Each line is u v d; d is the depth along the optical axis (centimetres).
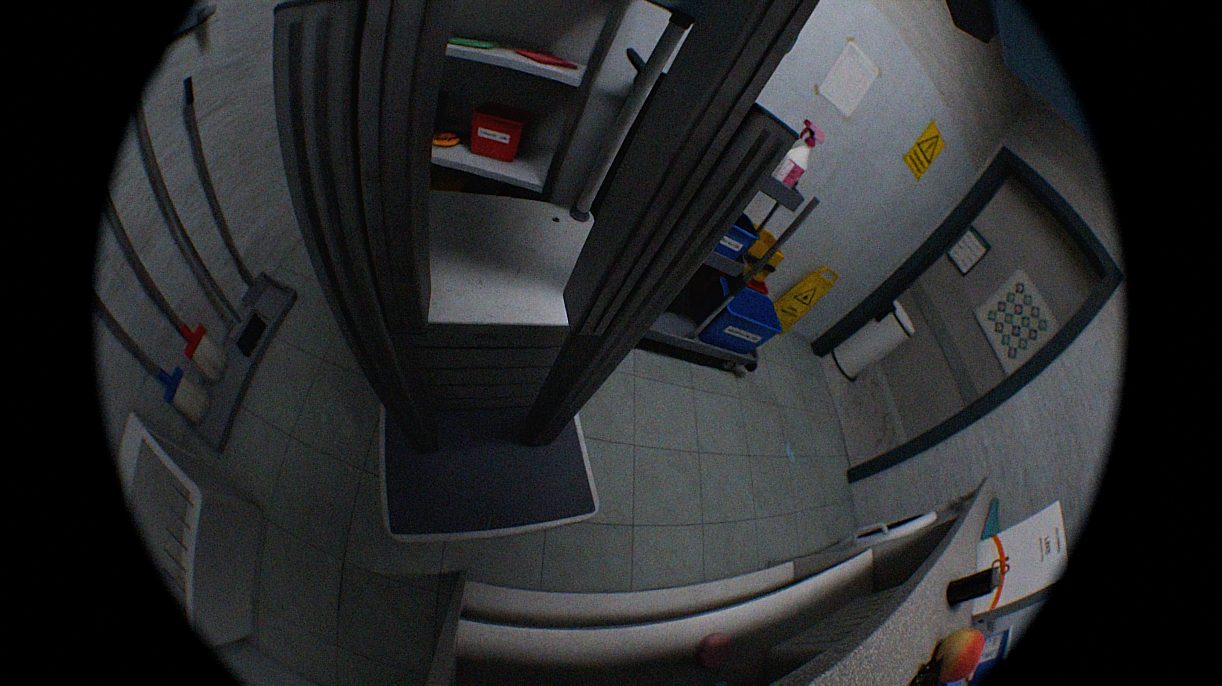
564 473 74.7
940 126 75.4
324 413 70.1
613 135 55.4
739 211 24.9
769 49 13.1
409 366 38.1
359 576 48.2
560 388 52.4
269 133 53.2
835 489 133.6
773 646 35.8
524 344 55.0
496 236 59.0
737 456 124.6
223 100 25.0
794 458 136.1
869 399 207.7
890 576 47.4
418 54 9.9
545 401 61.2
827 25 63.6
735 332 129.0
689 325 140.1
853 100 84.3
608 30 59.1
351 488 62.7
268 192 65.3
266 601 23.7
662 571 84.0
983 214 134.3
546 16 75.7
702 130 17.7
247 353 58.1
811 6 10.0
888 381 226.7
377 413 79.8
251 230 61.9
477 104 101.4
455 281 49.1
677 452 115.6
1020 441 45.6
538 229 65.0
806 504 120.9
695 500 105.2
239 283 61.1
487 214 61.8
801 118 97.4
